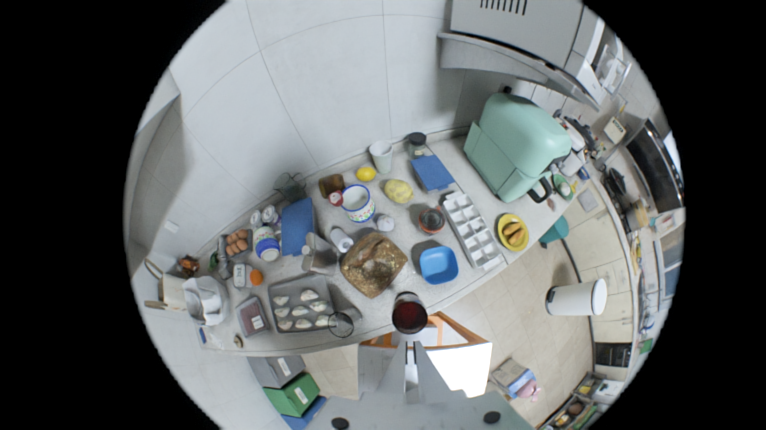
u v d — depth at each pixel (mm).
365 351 326
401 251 417
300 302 384
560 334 826
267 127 295
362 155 562
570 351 675
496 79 432
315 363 843
